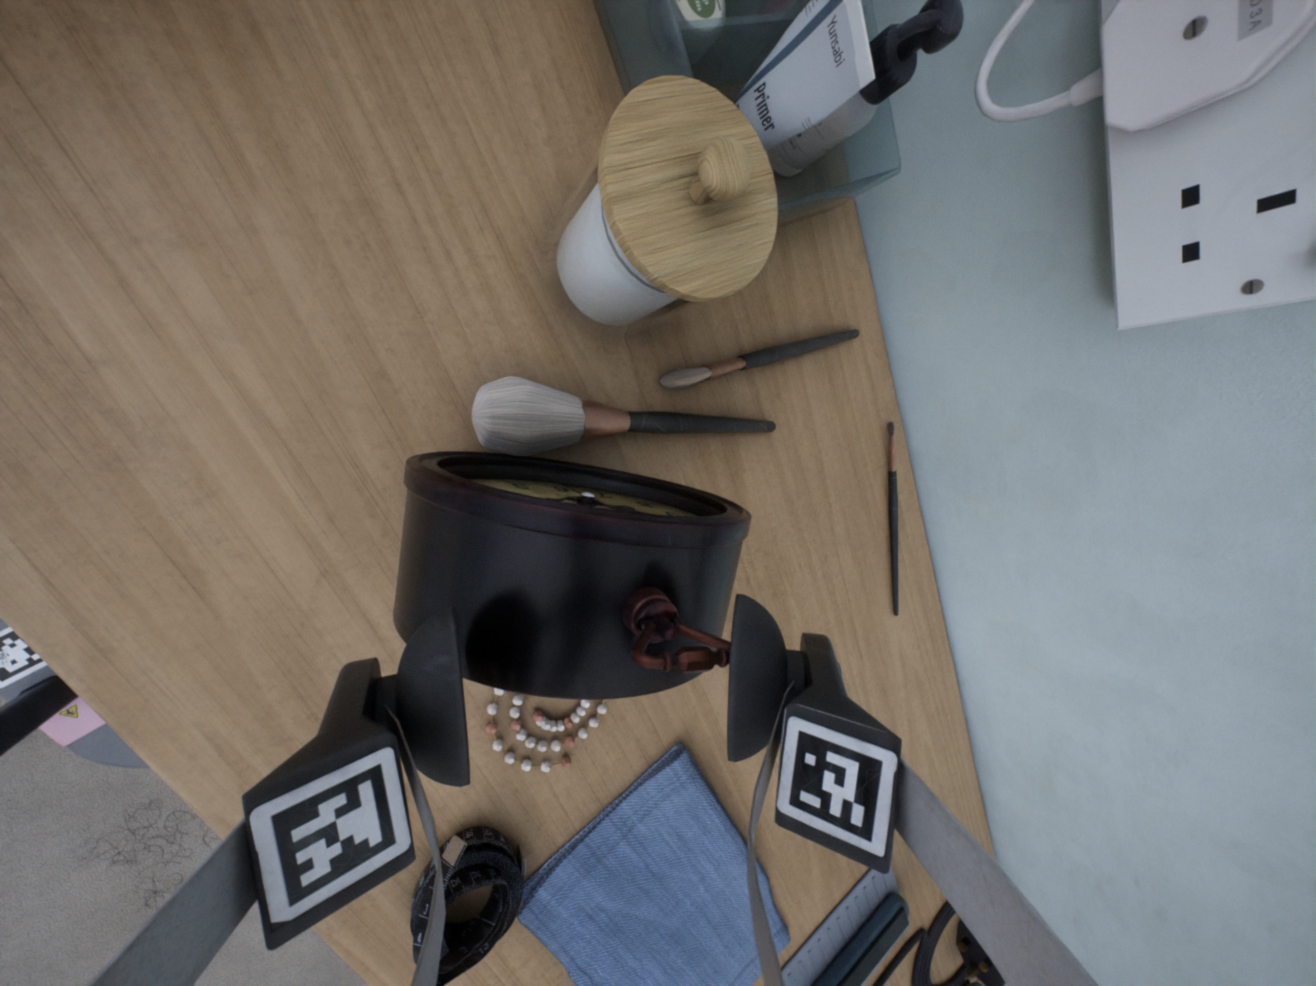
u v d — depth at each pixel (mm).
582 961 286
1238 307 194
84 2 155
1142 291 215
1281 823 300
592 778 281
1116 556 306
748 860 66
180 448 179
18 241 155
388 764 77
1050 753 426
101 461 170
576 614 126
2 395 157
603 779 284
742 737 100
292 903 67
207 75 170
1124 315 224
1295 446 222
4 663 567
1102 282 250
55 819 719
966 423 347
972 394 333
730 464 300
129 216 165
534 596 124
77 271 161
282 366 190
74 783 724
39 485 163
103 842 747
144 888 778
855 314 334
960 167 277
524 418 202
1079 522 315
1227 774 313
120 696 180
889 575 388
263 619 197
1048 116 238
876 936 416
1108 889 445
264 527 194
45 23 152
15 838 701
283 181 183
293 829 68
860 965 404
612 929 294
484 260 220
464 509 124
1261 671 272
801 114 205
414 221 205
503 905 248
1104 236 241
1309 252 175
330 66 186
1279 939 335
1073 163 238
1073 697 380
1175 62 165
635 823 293
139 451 174
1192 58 161
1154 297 213
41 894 722
